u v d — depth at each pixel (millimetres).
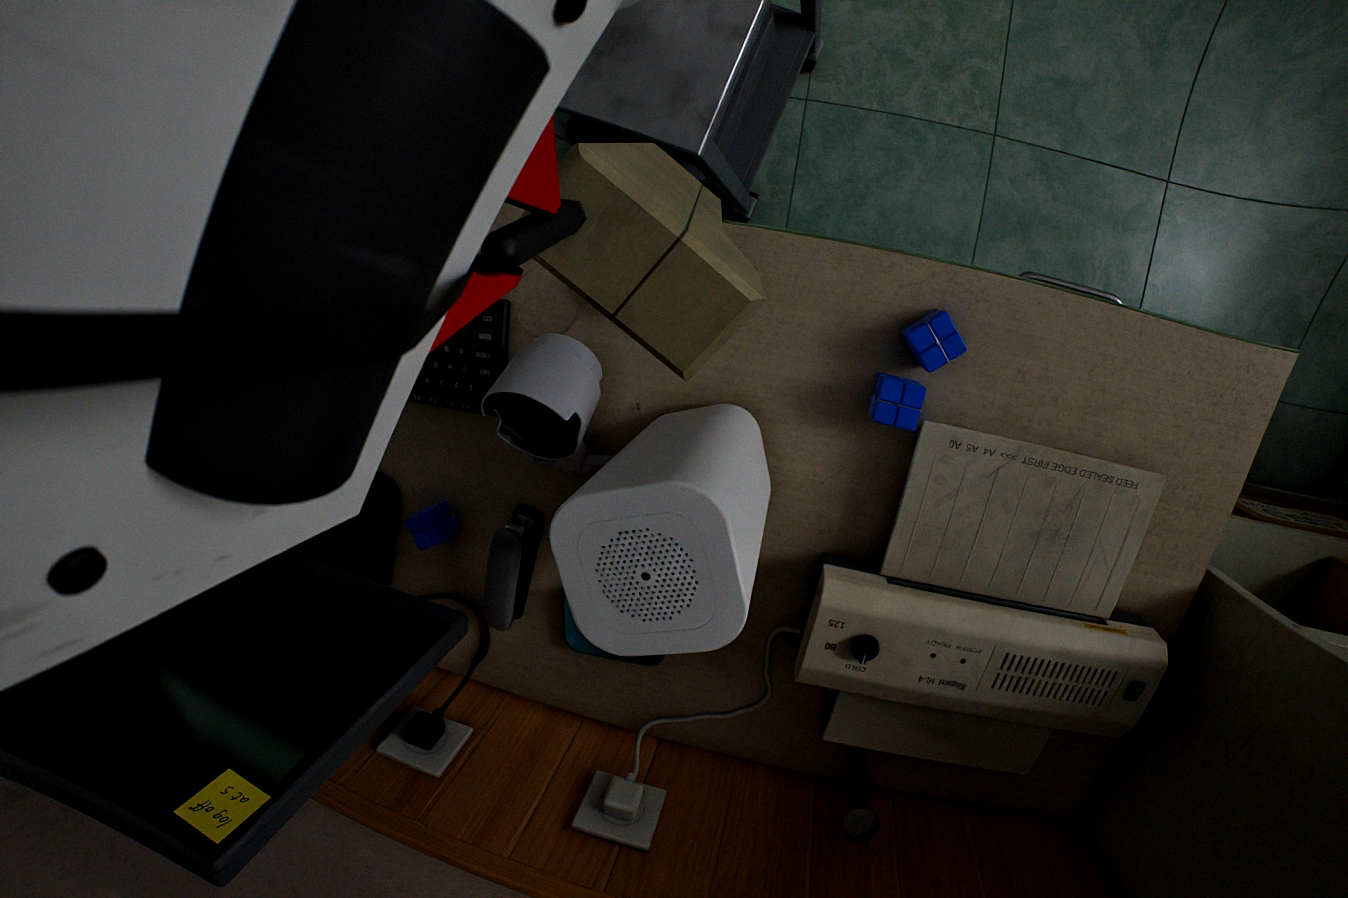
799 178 1172
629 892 496
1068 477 479
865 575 542
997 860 550
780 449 572
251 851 310
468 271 105
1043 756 590
